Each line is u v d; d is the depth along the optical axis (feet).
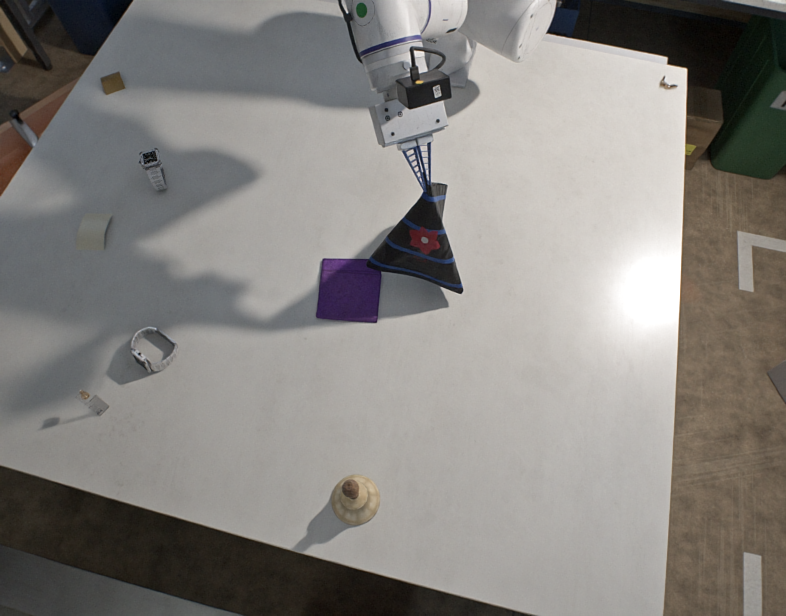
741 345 6.329
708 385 6.124
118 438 3.414
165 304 3.799
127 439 3.412
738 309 6.521
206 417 3.478
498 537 3.211
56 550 5.323
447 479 3.344
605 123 4.534
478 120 4.525
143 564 5.289
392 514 3.256
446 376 3.614
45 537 5.370
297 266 3.936
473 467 3.375
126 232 4.036
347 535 3.204
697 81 8.067
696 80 8.075
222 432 3.441
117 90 4.615
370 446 3.420
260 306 3.803
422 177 3.195
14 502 5.500
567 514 3.268
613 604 3.069
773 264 6.786
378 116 3.000
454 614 5.157
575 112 4.579
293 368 3.622
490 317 3.793
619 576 3.130
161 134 4.423
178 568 5.282
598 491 3.325
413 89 2.652
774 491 5.653
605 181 4.287
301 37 4.904
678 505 5.588
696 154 7.117
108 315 3.759
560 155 4.387
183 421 3.465
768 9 5.067
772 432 5.911
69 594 5.153
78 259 3.937
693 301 6.556
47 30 8.348
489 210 4.158
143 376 3.583
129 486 3.296
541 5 3.827
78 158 4.315
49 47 8.192
